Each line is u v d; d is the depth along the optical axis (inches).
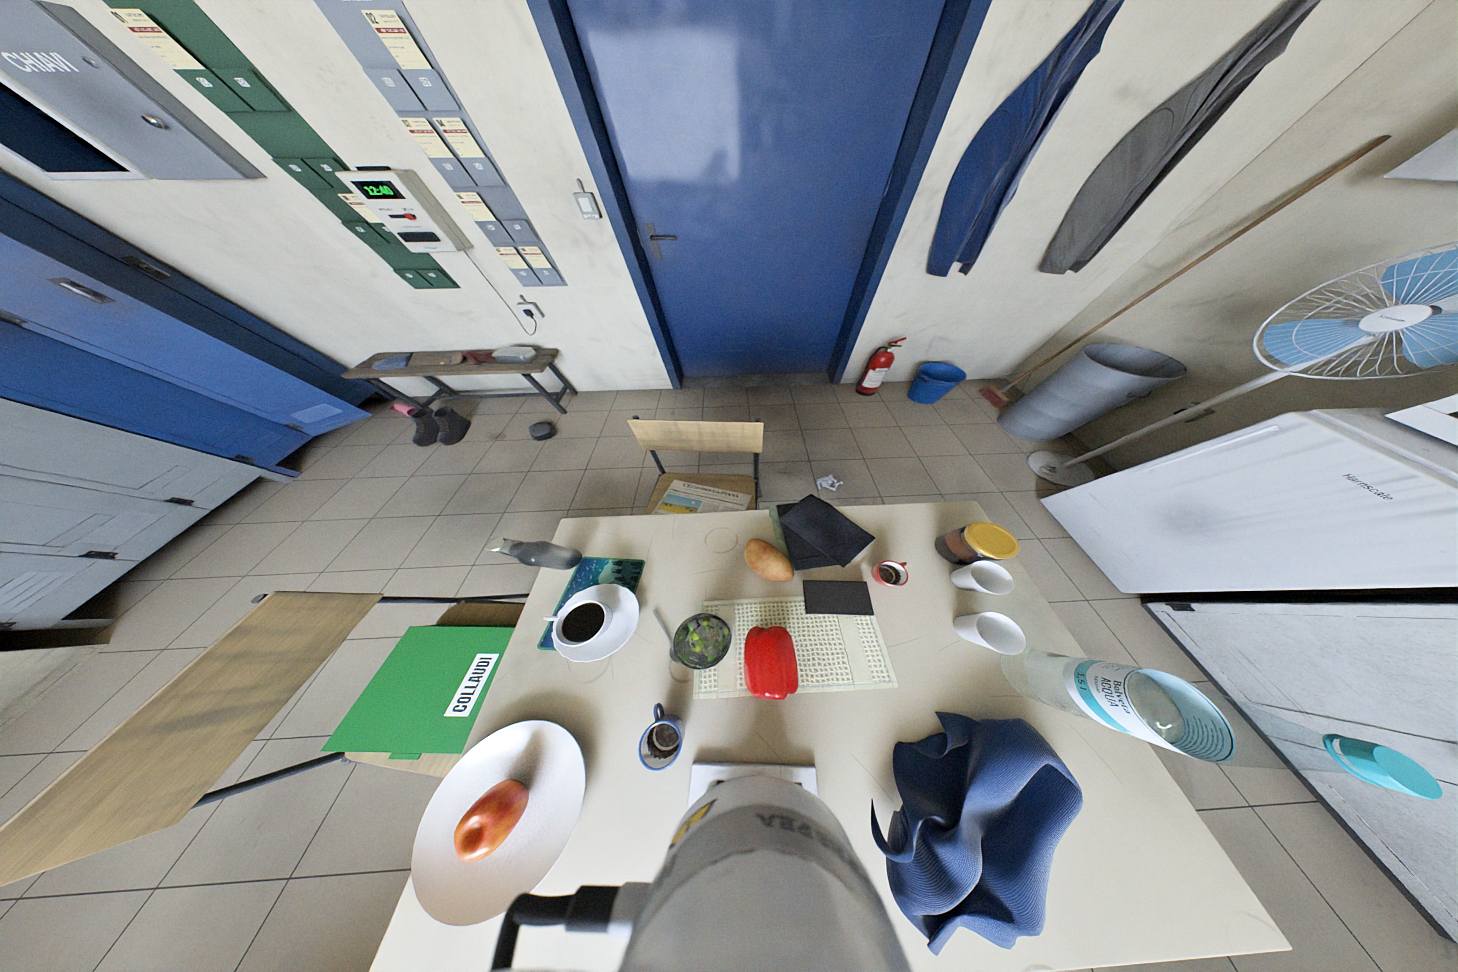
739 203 50.85
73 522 41.80
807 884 2.68
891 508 26.36
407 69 33.14
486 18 31.05
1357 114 37.07
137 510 46.17
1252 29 33.93
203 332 49.02
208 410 52.93
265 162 39.94
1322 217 39.69
